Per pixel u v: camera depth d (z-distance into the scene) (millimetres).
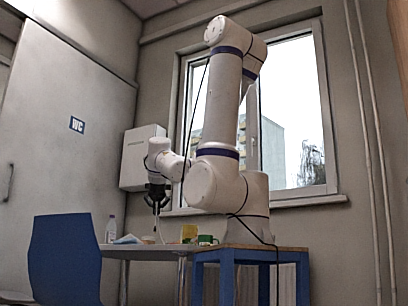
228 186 1256
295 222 2046
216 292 2058
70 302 1217
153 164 1611
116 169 2699
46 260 1286
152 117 2864
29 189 2036
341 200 1914
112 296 2468
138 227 2618
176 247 1463
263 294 1458
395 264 1710
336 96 2133
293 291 1844
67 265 1229
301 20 2532
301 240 1998
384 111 1957
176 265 2247
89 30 2684
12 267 1865
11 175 1909
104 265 2454
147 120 2882
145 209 2632
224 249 1169
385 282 1709
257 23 2604
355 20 2204
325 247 1918
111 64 2860
